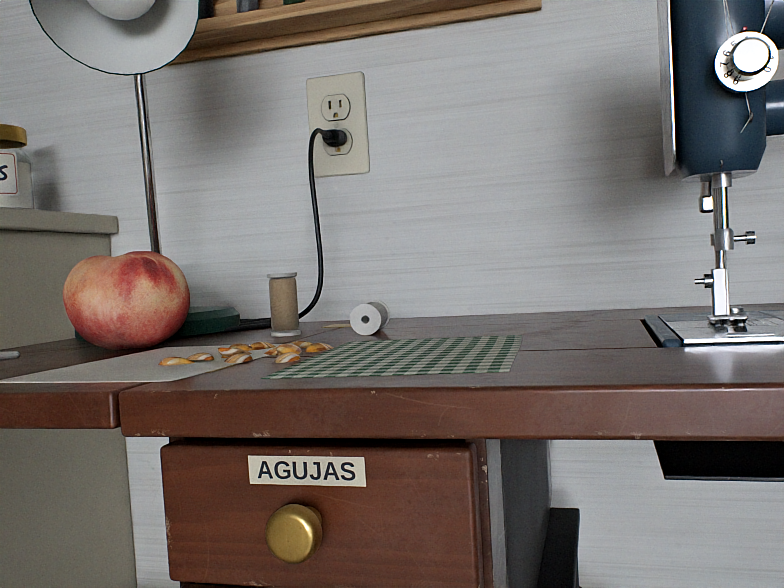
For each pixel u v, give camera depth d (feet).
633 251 2.458
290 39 2.697
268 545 1.073
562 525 2.119
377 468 1.101
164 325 1.869
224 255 2.868
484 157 2.572
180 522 1.199
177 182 2.904
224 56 2.795
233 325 2.371
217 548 1.184
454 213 2.613
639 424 0.983
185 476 1.192
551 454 2.574
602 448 2.525
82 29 1.913
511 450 1.388
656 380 1.005
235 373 1.338
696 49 1.455
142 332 1.839
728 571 2.440
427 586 1.092
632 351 1.314
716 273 1.601
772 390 0.936
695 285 2.413
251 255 2.837
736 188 2.361
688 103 1.481
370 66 2.663
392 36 2.634
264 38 2.725
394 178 2.665
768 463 1.372
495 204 2.572
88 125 2.998
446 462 1.072
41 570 2.555
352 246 2.724
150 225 2.448
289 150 2.768
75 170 3.028
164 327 1.873
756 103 1.438
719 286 1.601
